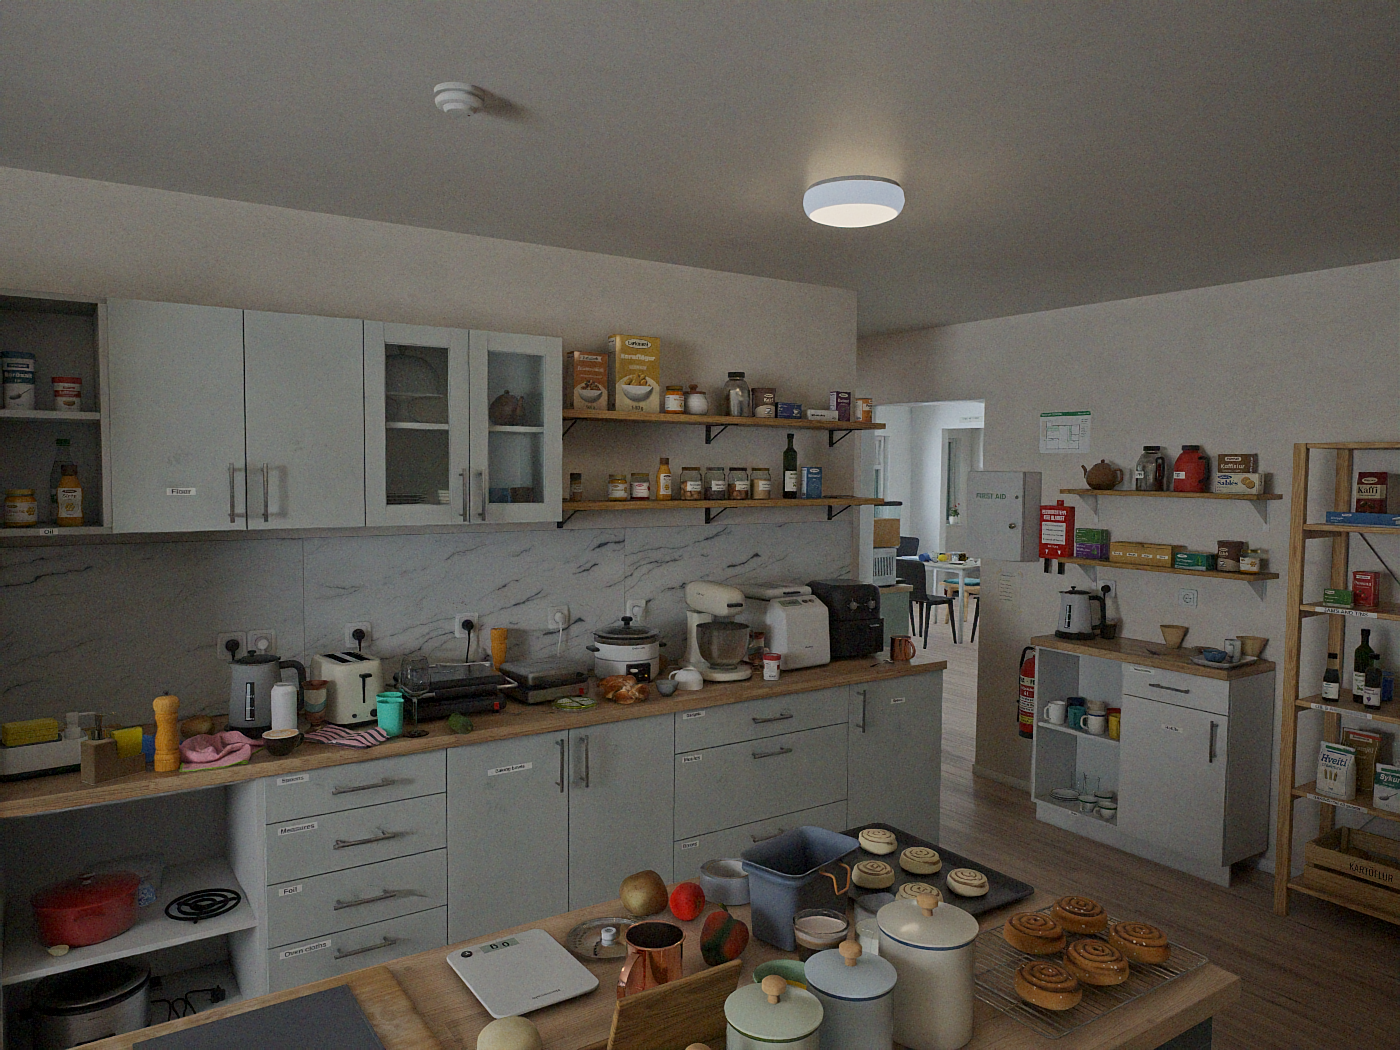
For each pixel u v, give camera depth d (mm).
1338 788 3589
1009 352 5189
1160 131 2336
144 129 2387
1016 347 5151
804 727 3673
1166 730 4121
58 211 2776
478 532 3518
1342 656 3880
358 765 2753
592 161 2607
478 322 3484
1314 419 3960
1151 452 4399
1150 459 4381
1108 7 1712
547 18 1774
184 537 2998
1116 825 4353
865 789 3869
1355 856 3733
